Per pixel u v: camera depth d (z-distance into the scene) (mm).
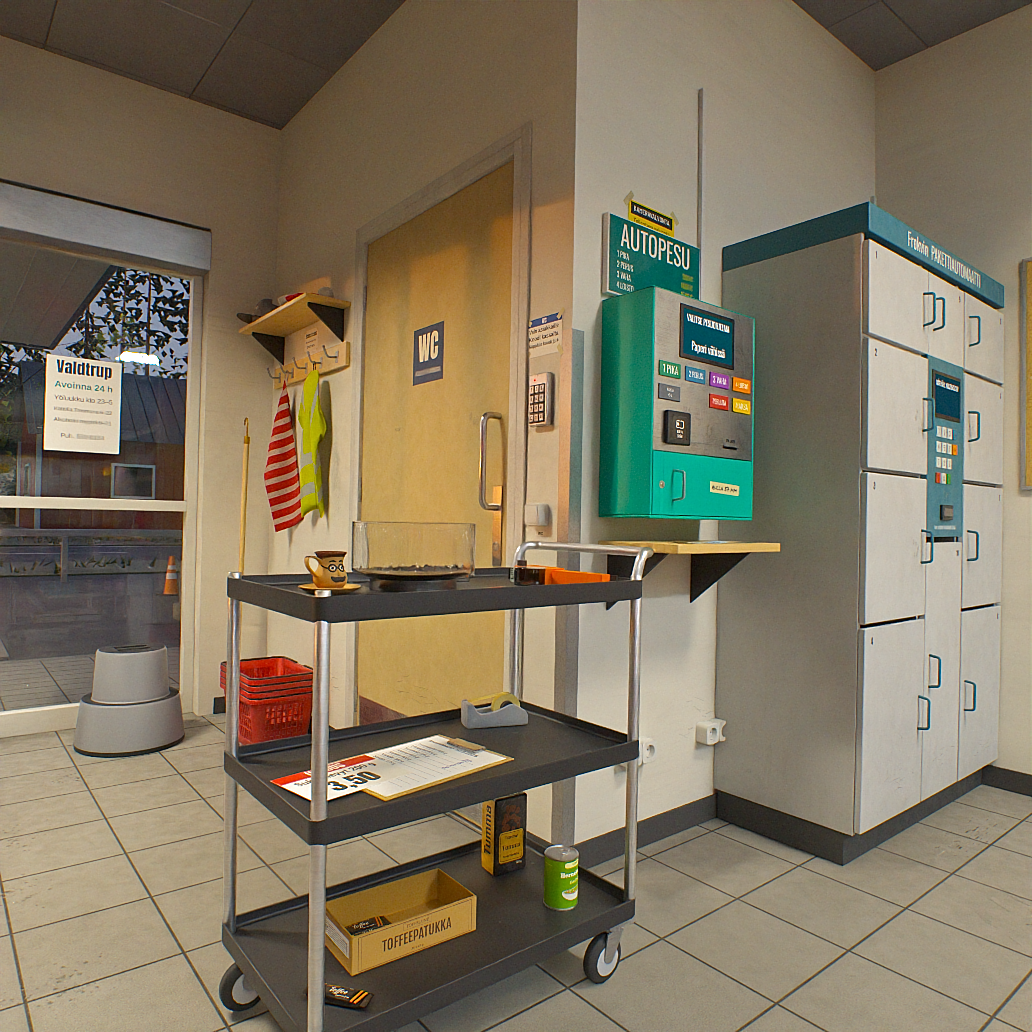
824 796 2125
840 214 2126
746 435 2207
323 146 3336
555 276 2076
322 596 1113
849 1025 1409
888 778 2146
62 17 2883
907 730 2222
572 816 2023
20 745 2993
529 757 1498
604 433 2067
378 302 2894
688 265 2300
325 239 3289
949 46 2914
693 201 2351
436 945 1406
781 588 2250
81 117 3186
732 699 2376
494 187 2317
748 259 2366
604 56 2095
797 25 2752
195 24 2929
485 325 2337
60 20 2901
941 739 2388
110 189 3263
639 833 2185
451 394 2478
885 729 2130
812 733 2159
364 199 3003
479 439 2348
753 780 2308
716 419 2113
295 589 1427
